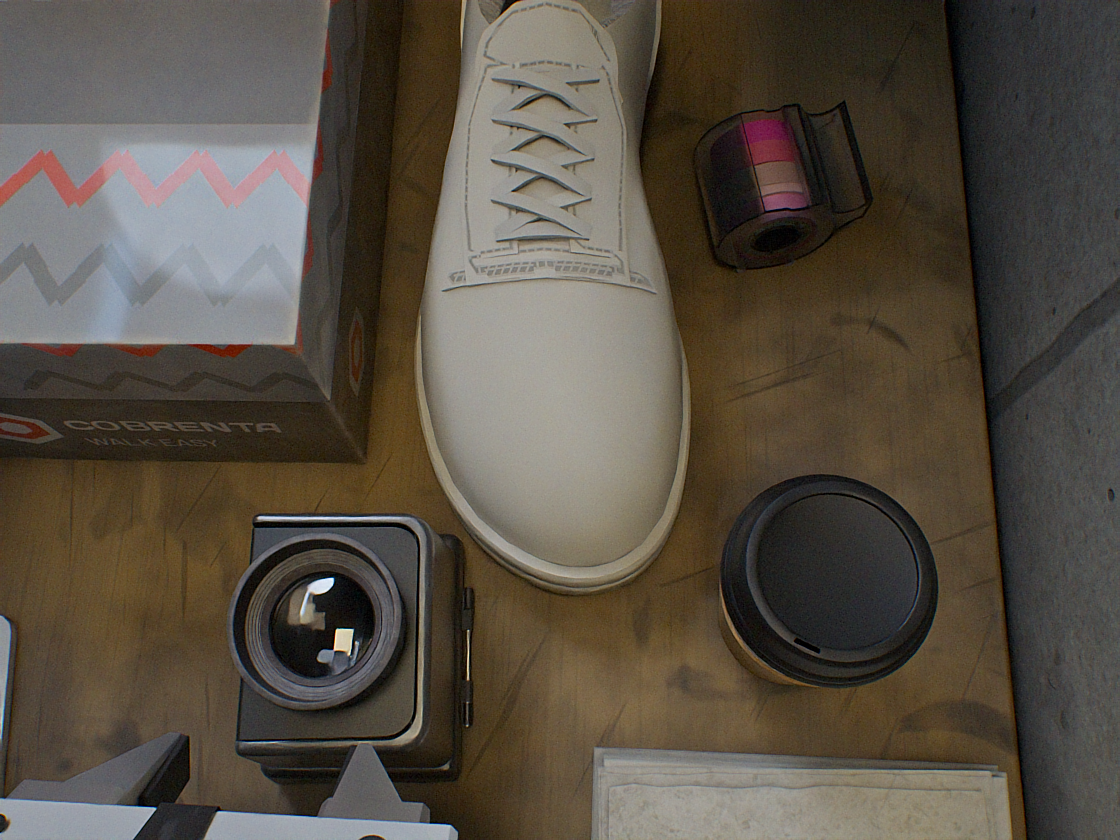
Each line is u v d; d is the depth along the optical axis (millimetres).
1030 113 422
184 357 331
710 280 468
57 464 453
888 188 480
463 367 382
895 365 452
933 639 415
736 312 463
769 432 445
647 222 387
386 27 477
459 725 399
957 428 442
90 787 231
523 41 374
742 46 507
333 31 364
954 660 412
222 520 442
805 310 462
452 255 387
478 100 384
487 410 376
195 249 332
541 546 384
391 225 484
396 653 335
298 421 397
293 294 326
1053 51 402
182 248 333
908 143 487
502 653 420
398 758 347
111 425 408
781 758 400
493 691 415
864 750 403
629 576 402
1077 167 379
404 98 505
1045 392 400
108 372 344
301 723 335
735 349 457
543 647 420
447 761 388
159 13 362
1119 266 346
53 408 391
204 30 359
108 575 436
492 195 379
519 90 375
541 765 406
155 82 353
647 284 380
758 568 318
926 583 315
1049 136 403
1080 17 380
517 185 373
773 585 318
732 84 501
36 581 437
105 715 418
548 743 408
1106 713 346
